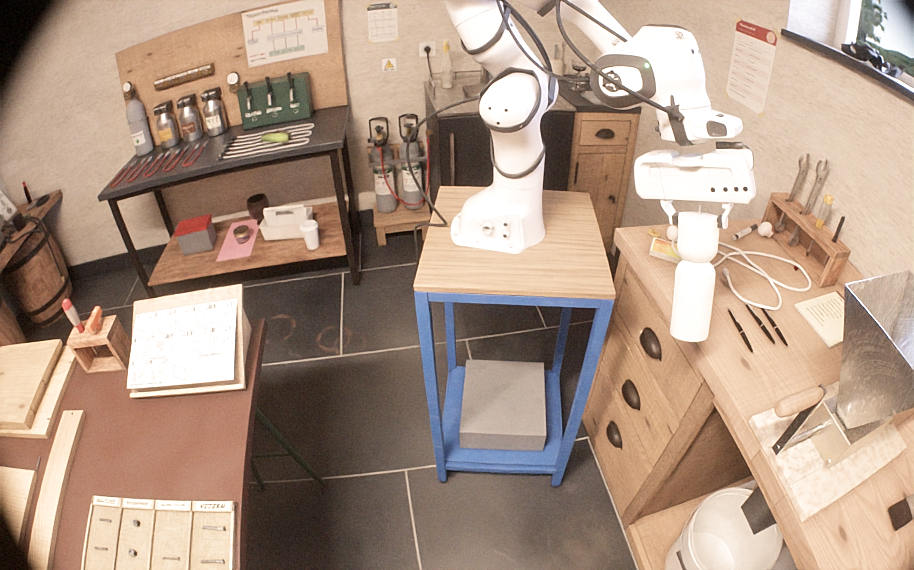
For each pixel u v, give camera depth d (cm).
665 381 102.8
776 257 107.5
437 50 217.0
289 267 248.3
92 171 203.3
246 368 95.4
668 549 119.9
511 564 132.2
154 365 85.8
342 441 167.1
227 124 209.8
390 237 269.0
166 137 193.2
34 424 73.3
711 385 81.0
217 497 71.2
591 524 142.1
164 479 72.1
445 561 133.0
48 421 75.0
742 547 110.1
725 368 80.1
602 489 152.2
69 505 62.1
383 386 187.9
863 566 45.1
